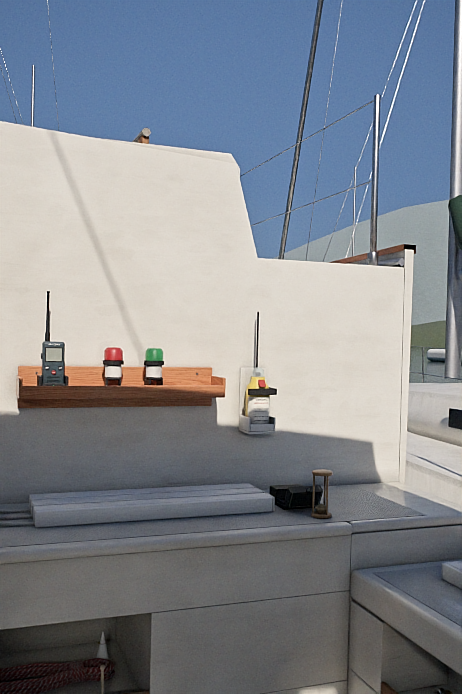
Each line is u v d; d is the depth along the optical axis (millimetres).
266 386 2236
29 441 2064
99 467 2135
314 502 2029
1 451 2038
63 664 1893
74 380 2092
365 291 2434
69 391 1977
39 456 2074
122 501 1910
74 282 2098
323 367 2385
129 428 2164
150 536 1739
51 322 2078
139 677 1833
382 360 2463
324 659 1891
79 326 2106
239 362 2282
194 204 2219
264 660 1831
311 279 2363
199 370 2224
